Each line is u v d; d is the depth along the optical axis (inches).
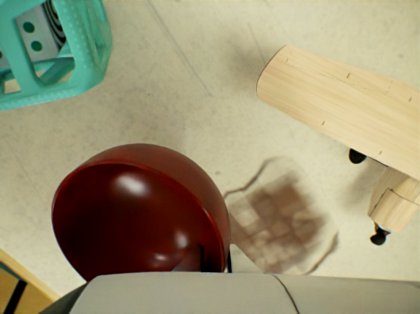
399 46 13.40
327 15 12.63
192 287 2.11
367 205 16.68
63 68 10.49
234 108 13.87
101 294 2.01
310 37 12.92
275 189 15.75
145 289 2.06
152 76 13.00
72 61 10.78
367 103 11.20
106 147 14.09
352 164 15.57
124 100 13.30
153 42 12.47
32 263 16.32
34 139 13.65
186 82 13.22
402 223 14.23
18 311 59.12
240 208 16.07
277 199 16.01
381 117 11.50
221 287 2.12
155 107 13.54
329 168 15.55
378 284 2.34
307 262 17.97
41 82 9.23
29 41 9.98
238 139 14.49
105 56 10.45
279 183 15.66
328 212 16.65
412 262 18.66
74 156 14.13
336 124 11.15
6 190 14.52
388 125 11.67
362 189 16.24
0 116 13.13
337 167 15.57
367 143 11.71
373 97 11.21
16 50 8.72
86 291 2.05
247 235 16.78
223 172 15.13
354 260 18.22
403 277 19.11
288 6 12.37
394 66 13.73
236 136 14.42
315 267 18.16
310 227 16.93
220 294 2.03
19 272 16.50
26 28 9.83
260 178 15.44
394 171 14.26
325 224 16.97
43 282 16.89
